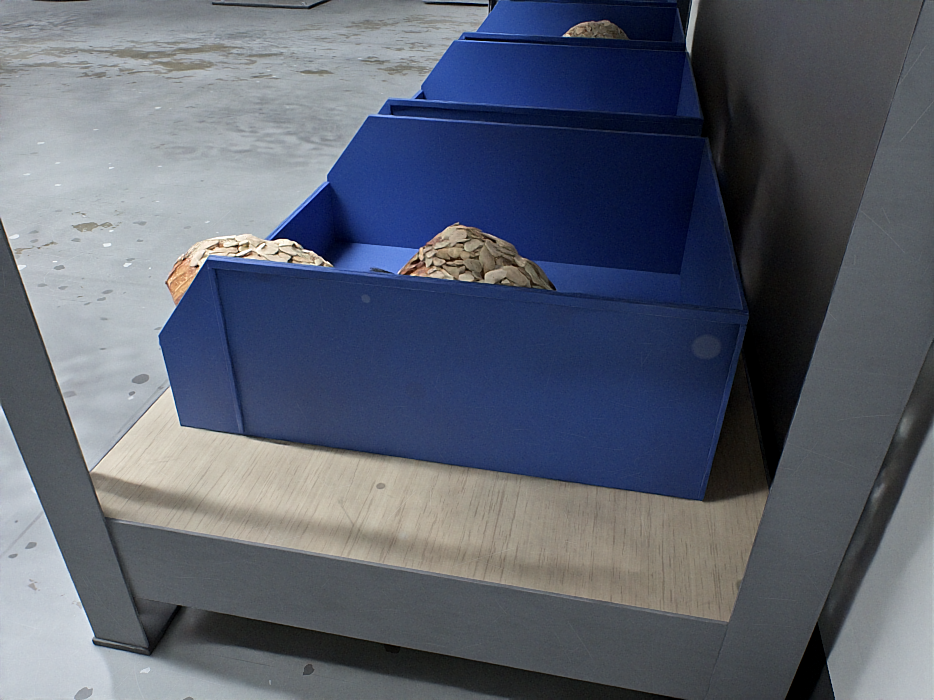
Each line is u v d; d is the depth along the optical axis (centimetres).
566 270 69.5
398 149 68.1
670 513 43.9
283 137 143.4
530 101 98.8
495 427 44.9
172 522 42.9
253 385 47.0
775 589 35.2
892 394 28.7
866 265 26.2
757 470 47.2
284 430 48.5
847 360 28.3
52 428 39.3
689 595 39.0
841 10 49.4
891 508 32.5
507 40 101.3
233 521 43.0
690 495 44.7
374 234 73.2
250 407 48.0
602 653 40.5
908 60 22.6
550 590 39.1
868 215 25.3
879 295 26.7
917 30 22.2
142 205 114.0
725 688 39.7
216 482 45.7
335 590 42.2
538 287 47.8
